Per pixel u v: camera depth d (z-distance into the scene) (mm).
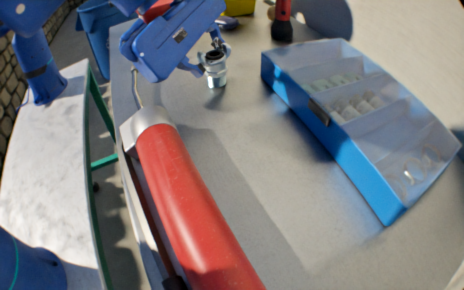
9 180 473
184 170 248
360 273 212
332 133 298
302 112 350
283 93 382
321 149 325
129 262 1079
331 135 301
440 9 233
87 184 478
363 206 264
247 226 263
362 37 463
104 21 1636
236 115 376
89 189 484
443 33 254
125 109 404
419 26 302
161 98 415
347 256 228
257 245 248
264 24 609
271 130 353
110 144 1600
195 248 193
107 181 1403
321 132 321
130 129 320
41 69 609
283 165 312
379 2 366
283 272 226
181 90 426
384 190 231
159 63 324
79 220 408
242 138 346
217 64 381
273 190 290
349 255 228
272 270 229
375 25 410
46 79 643
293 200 280
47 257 325
